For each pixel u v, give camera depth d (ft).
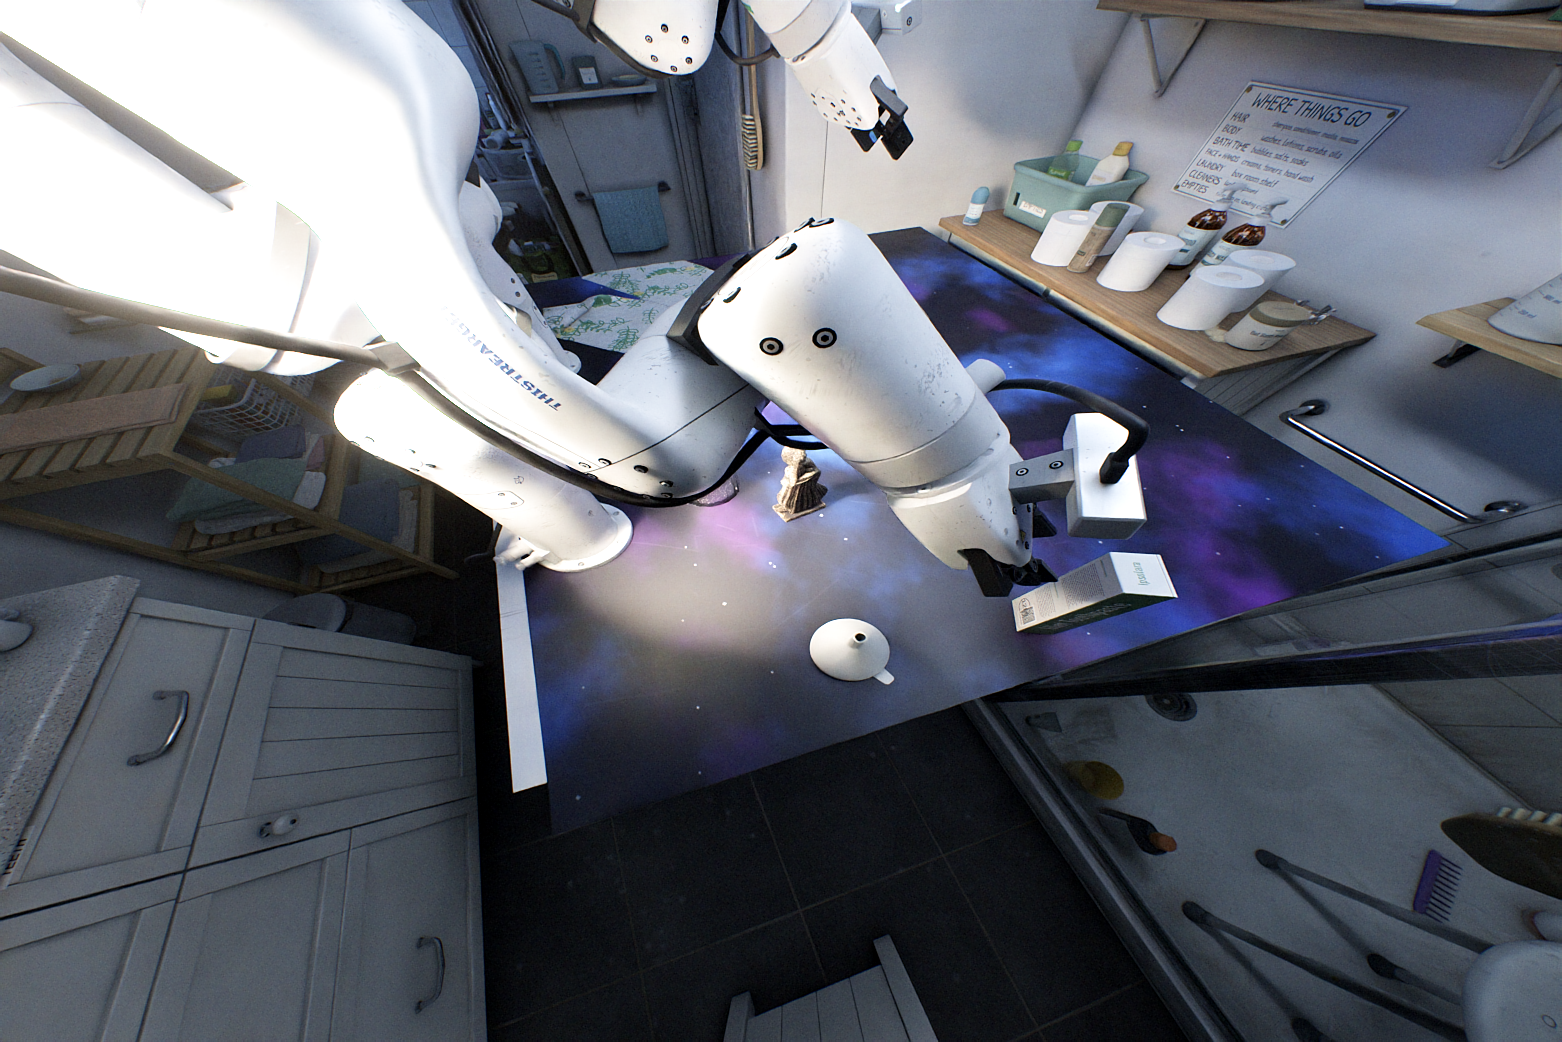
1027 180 3.673
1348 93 2.535
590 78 4.870
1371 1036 2.489
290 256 0.754
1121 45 3.357
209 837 1.808
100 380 2.917
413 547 4.473
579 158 5.665
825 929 3.010
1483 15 1.855
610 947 2.981
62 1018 1.342
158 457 2.503
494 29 4.529
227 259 0.705
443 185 0.419
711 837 3.332
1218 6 2.406
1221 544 1.756
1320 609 2.299
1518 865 1.138
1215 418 2.198
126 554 3.151
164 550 3.205
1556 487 2.444
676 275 3.216
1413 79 2.336
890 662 1.504
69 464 2.438
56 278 3.467
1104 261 3.470
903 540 1.803
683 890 3.150
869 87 1.544
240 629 2.253
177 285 0.687
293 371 0.852
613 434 0.549
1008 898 3.084
